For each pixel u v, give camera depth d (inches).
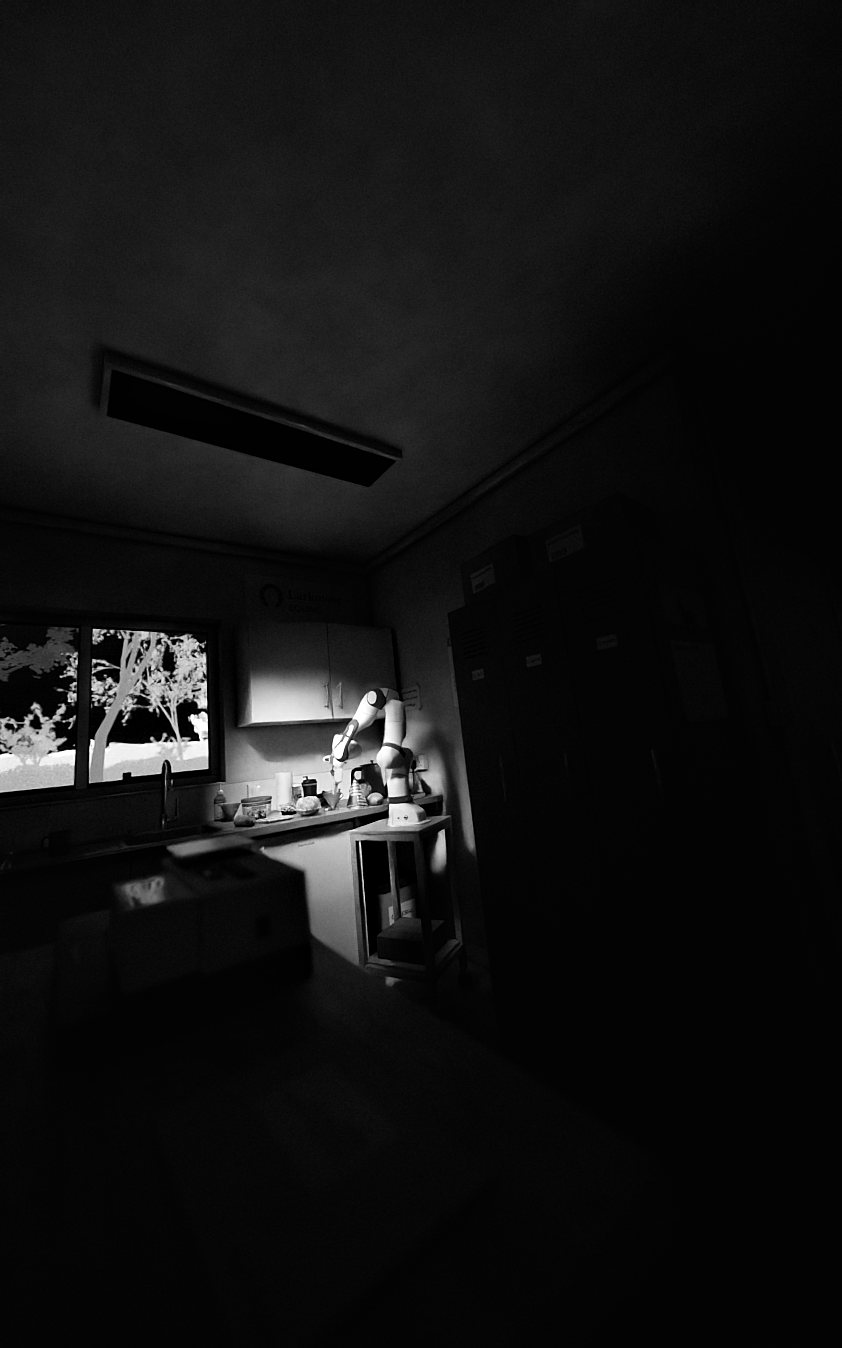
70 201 45.27
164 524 106.73
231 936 24.25
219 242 50.09
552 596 66.85
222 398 69.62
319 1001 23.80
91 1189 14.25
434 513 113.83
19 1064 20.94
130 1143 15.87
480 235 51.92
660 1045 53.16
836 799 69.35
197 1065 19.66
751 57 39.89
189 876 27.92
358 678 120.86
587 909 61.03
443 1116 15.72
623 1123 56.94
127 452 81.53
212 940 23.74
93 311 56.21
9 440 75.96
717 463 72.39
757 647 67.24
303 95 39.55
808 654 76.18
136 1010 21.46
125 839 90.50
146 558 109.16
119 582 104.91
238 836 35.81
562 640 65.28
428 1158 13.87
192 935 23.30
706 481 70.62
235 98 39.34
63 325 57.58
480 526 104.36
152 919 22.51
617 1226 11.85
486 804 76.23
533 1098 16.12
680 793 52.18
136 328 58.89
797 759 64.87
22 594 94.51
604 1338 12.32
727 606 65.11
